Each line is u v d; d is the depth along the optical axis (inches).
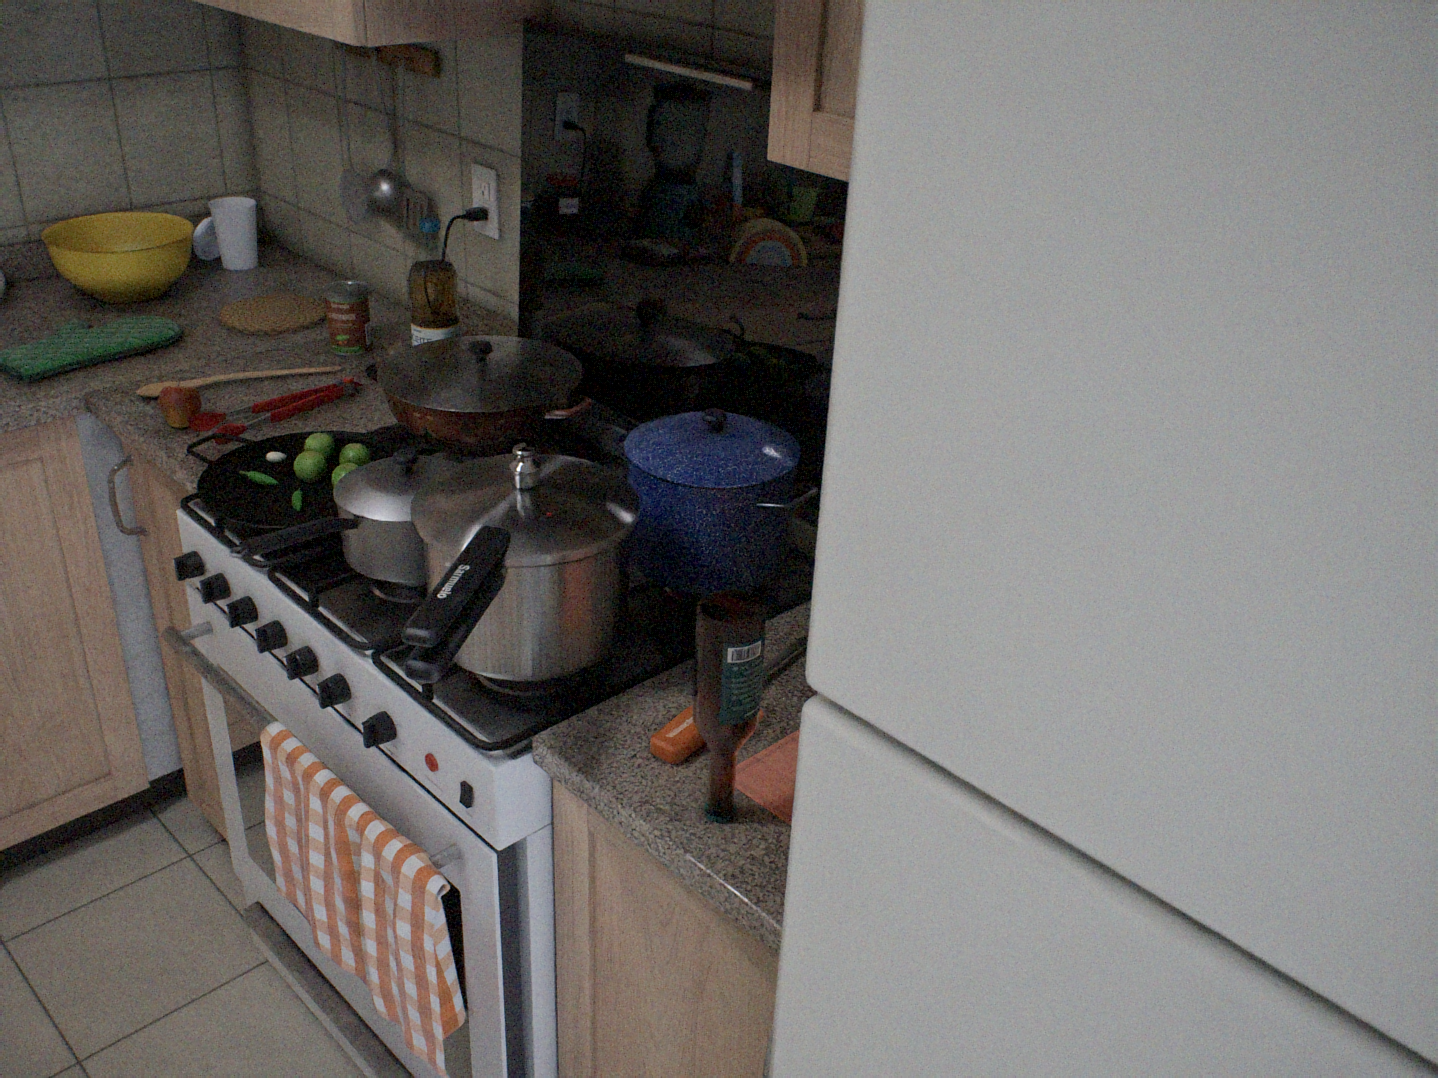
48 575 87.09
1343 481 22.52
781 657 59.35
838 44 47.60
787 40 48.84
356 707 62.68
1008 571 28.40
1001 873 31.35
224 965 88.91
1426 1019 24.47
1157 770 27.16
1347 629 23.27
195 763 93.74
